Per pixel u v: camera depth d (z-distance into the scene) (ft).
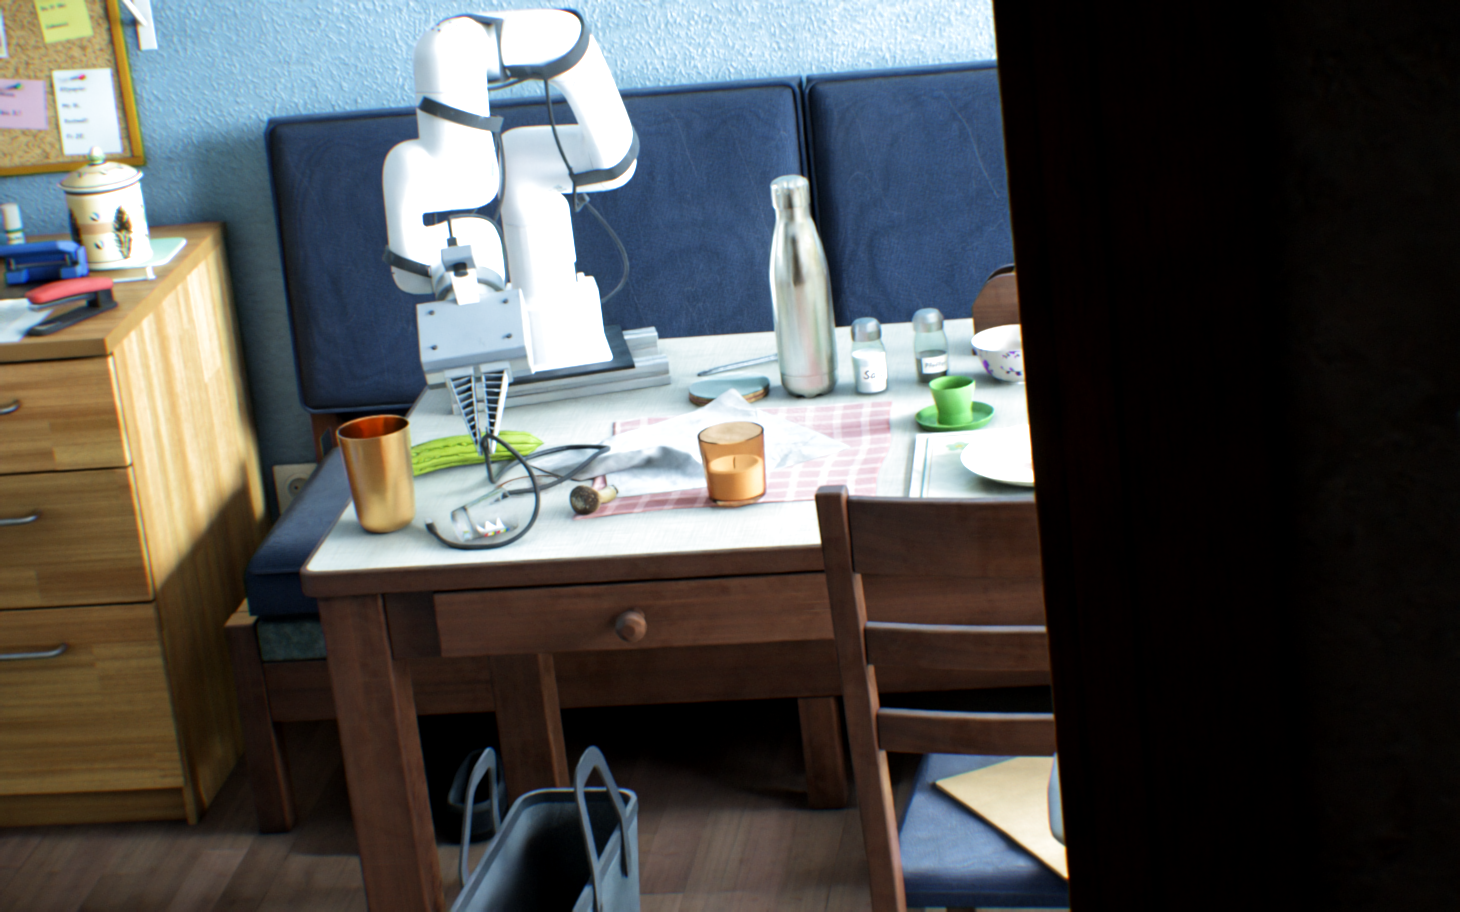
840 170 15.339
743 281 15.525
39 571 14.899
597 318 12.910
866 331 12.366
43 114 16.194
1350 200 3.138
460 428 12.632
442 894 11.894
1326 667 3.300
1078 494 3.233
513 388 12.789
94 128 16.181
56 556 14.861
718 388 12.614
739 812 14.746
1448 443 3.205
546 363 12.825
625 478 11.837
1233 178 3.097
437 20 15.787
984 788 11.103
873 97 15.235
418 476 12.140
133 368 14.790
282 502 16.714
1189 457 3.195
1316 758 3.335
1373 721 3.313
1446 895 3.365
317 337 15.926
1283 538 3.261
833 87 15.288
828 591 10.043
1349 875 3.373
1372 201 3.136
